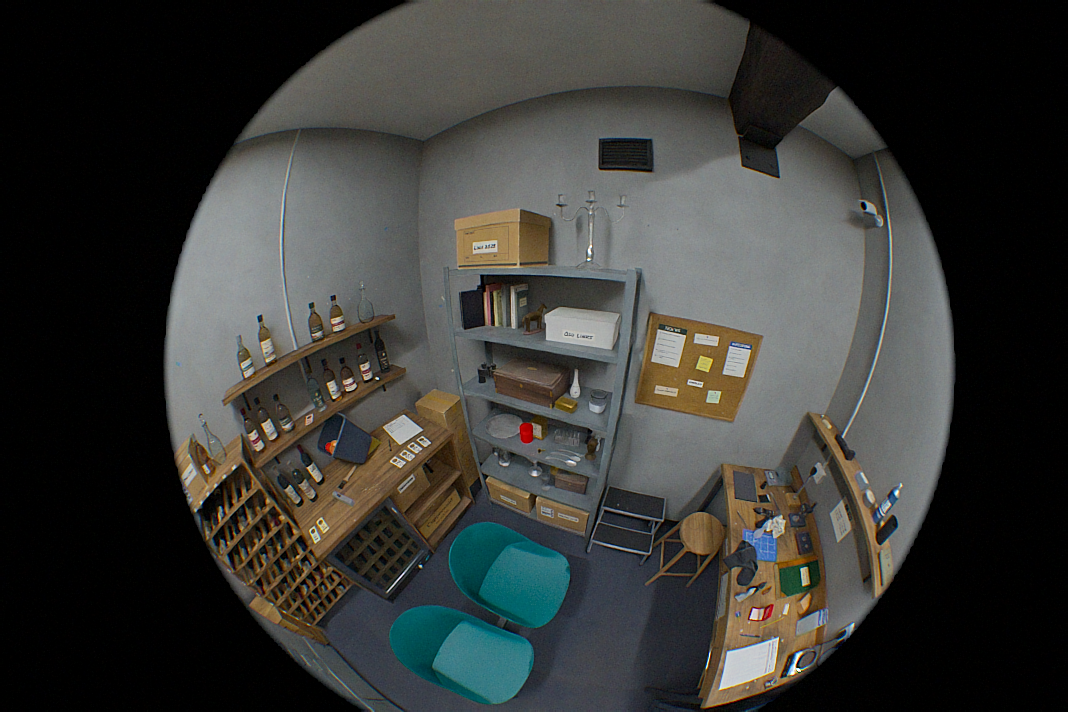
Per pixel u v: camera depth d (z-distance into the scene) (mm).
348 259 1042
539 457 1416
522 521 1823
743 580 578
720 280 970
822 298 730
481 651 589
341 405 1036
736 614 441
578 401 1335
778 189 632
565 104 814
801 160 463
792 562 523
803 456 1025
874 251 358
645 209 973
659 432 1419
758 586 482
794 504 839
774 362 984
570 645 855
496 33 244
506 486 1772
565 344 1096
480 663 515
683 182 841
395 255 1377
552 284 1309
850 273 570
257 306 526
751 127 455
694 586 1157
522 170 1080
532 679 585
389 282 1397
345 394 1145
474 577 953
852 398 647
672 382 1258
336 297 1037
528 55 433
